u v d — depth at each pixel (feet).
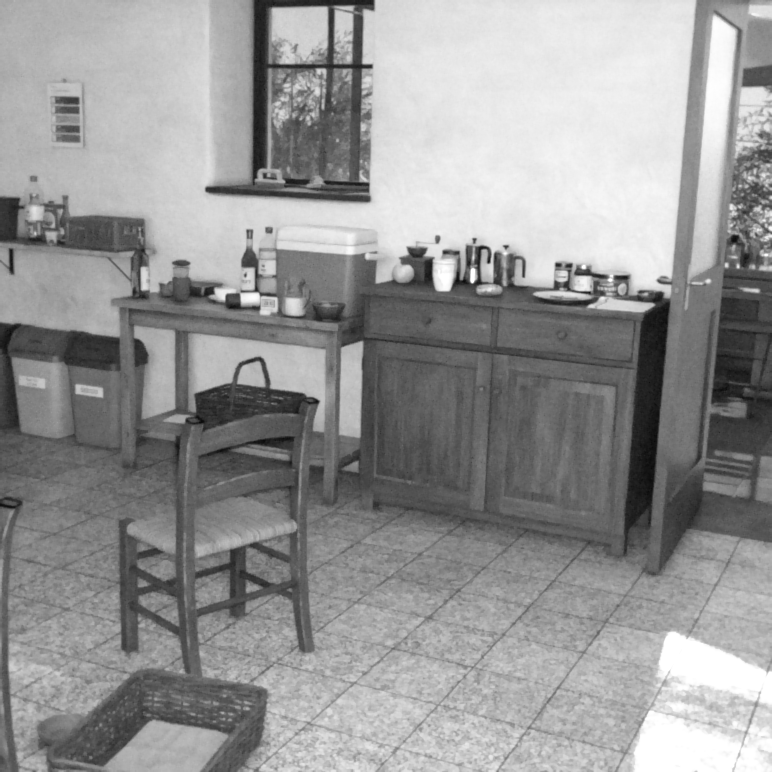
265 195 16.412
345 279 14.912
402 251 15.680
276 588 10.507
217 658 10.553
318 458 15.216
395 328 14.233
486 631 11.350
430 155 15.247
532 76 14.459
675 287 12.274
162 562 12.874
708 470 17.386
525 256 14.924
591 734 9.412
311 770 8.732
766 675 10.613
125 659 10.468
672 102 13.777
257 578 11.188
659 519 12.847
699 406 14.634
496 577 12.770
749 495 16.182
